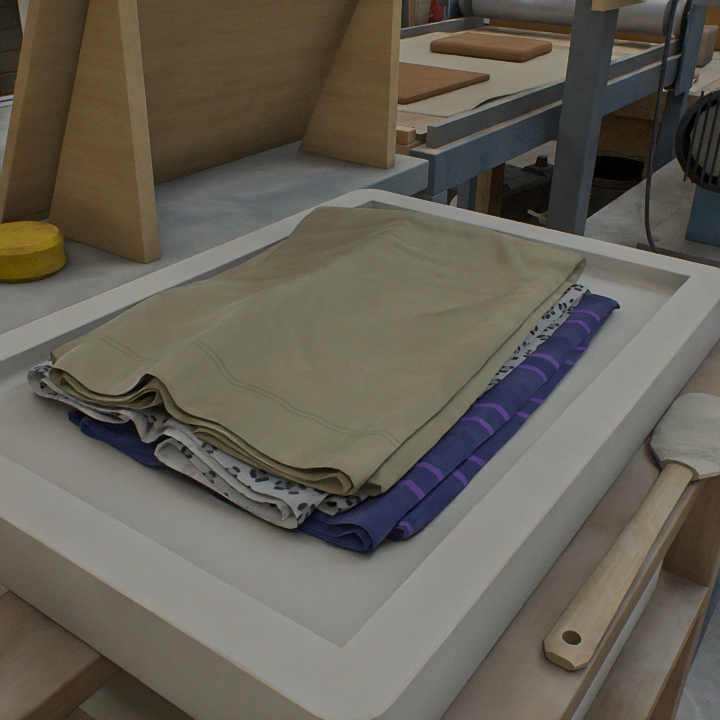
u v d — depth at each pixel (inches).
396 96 37.75
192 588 13.77
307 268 24.64
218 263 25.94
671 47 70.35
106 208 28.32
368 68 37.37
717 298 24.45
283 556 15.52
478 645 14.56
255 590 14.75
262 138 39.92
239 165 38.90
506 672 15.12
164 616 13.23
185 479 17.50
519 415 19.66
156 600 13.52
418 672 12.43
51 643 15.47
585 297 24.90
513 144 49.15
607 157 100.82
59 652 15.29
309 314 21.11
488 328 21.36
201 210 33.25
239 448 16.81
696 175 51.29
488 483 17.61
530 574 16.03
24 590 15.94
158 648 13.68
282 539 15.93
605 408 18.98
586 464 17.14
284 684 12.14
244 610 13.38
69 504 15.59
